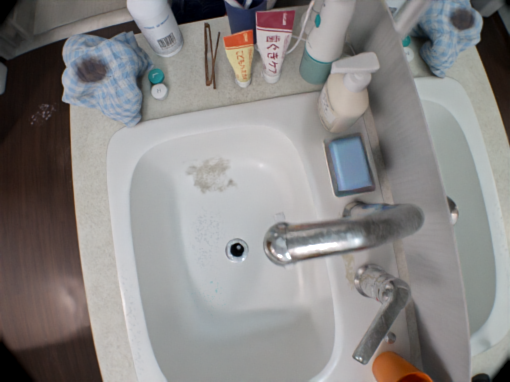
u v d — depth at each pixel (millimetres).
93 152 473
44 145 1270
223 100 486
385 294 342
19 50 1344
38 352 1127
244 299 577
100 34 1355
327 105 413
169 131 469
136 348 419
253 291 579
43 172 1251
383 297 343
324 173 460
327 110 420
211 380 458
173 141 481
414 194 396
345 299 432
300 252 230
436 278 366
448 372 346
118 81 402
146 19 389
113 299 438
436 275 365
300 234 232
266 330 560
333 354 422
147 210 514
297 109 475
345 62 311
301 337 529
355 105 376
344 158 432
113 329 431
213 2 745
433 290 377
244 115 473
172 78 492
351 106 377
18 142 1272
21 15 1233
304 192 500
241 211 603
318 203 454
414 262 423
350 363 417
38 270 1185
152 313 457
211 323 565
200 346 538
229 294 578
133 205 466
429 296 389
